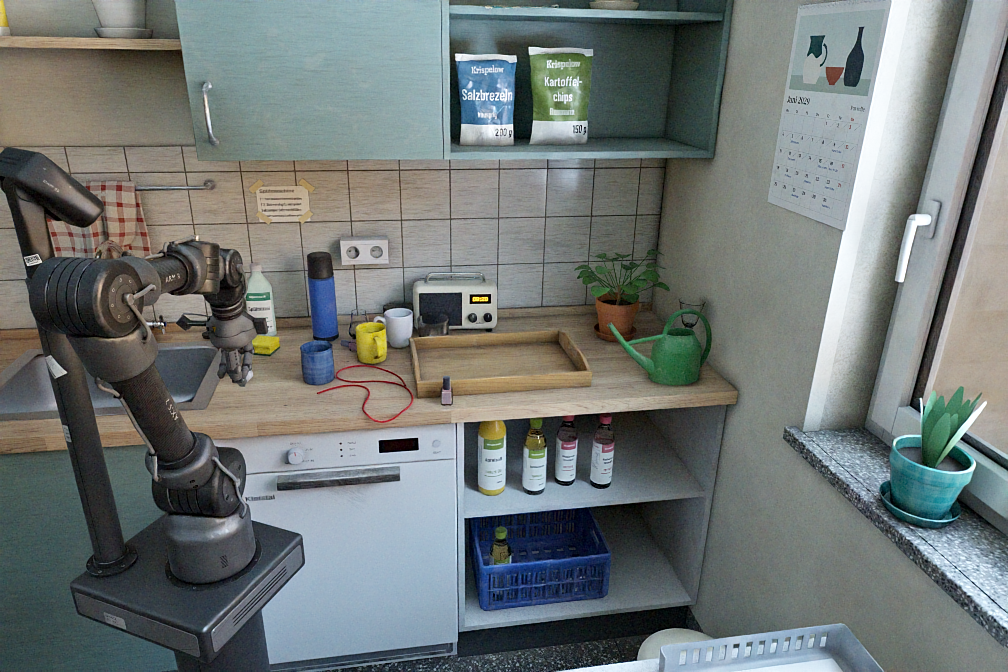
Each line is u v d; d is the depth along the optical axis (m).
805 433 1.560
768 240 1.669
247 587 1.295
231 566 1.304
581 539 2.407
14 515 1.663
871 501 1.323
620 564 2.314
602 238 2.294
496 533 2.075
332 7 1.626
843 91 1.370
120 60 1.882
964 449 1.294
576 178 2.204
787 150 1.567
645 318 2.348
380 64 1.689
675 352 1.838
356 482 1.751
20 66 1.849
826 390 1.537
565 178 2.198
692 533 2.132
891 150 1.348
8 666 1.818
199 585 1.294
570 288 2.341
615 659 2.160
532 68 1.895
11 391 1.838
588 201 2.238
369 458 1.766
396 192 2.126
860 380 1.543
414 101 1.733
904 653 1.285
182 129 1.971
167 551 1.381
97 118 1.925
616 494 2.007
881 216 1.398
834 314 1.467
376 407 1.730
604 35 2.051
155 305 2.132
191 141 1.986
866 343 1.508
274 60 1.647
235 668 1.359
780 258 1.623
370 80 1.698
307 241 2.137
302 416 1.682
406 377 1.893
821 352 1.497
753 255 1.740
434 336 2.050
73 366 1.180
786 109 1.563
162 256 1.145
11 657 1.809
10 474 1.623
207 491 1.229
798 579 1.614
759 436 1.754
